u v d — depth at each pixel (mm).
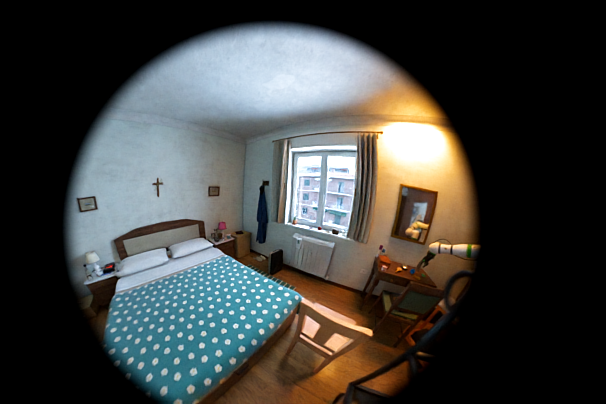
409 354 165
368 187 1210
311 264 2004
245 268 1438
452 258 616
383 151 1049
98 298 556
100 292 590
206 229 2313
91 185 568
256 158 2423
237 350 512
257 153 2378
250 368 642
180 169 1601
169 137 1250
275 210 2186
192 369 334
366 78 459
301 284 1979
